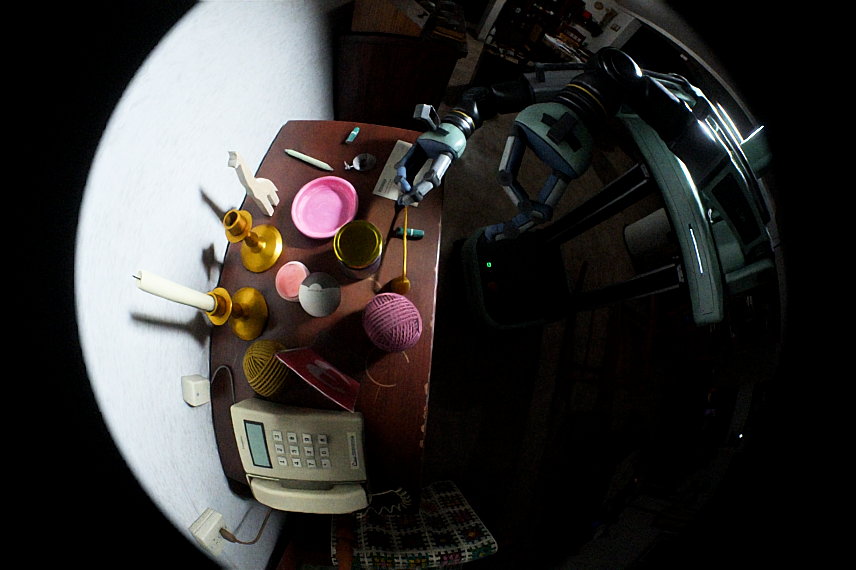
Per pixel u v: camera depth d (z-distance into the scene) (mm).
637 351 964
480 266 1002
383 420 343
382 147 468
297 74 380
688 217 252
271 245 350
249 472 185
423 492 768
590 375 1333
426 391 373
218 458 218
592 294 814
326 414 293
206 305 194
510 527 906
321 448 257
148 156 84
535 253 1099
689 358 1416
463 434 1051
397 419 349
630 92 127
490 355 1192
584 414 1252
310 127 439
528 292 1035
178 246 197
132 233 90
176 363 183
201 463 156
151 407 92
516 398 1167
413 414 358
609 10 961
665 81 176
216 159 242
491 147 1577
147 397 91
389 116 828
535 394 1200
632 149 2751
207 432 217
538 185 1601
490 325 957
